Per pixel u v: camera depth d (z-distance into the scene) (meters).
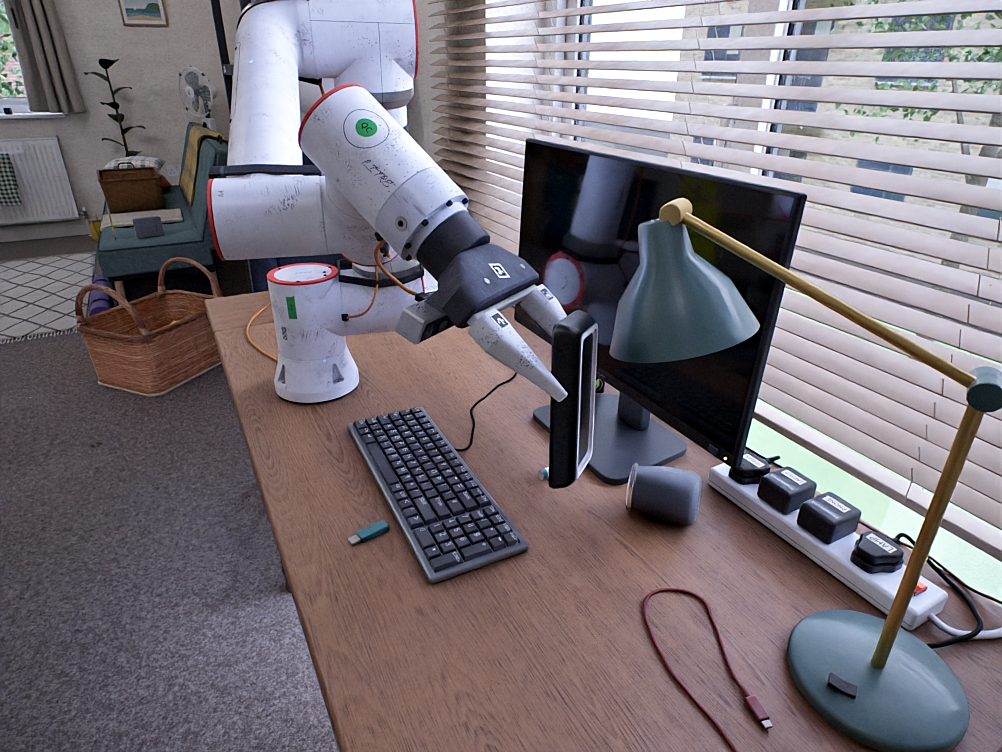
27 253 4.513
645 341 0.534
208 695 1.399
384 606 0.692
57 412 2.503
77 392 2.654
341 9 0.826
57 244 4.739
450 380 1.185
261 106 0.682
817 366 0.857
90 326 2.689
